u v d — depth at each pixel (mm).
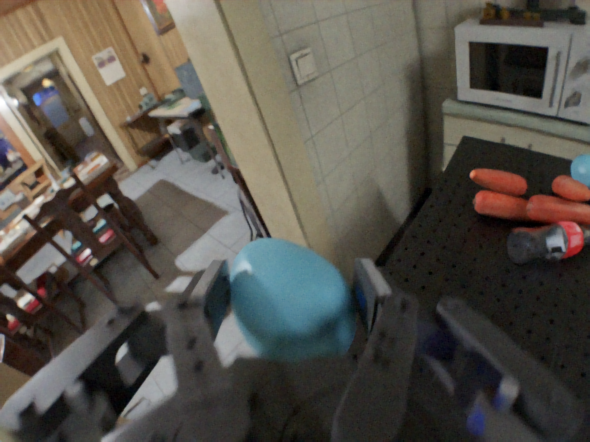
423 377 265
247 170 864
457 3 866
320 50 709
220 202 2392
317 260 132
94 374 59
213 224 2188
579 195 259
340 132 881
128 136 3514
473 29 647
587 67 464
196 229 2207
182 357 60
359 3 755
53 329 1797
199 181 2811
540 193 385
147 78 3417
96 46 2757
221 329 1457
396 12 916
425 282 352
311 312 113
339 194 979
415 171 1454
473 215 404
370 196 1149
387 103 1043
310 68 692
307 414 51
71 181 1765
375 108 989
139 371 81
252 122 672
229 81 618
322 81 754
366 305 112
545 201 301
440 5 920
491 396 55
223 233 2068
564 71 532
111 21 2756
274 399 55
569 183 294
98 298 1929
